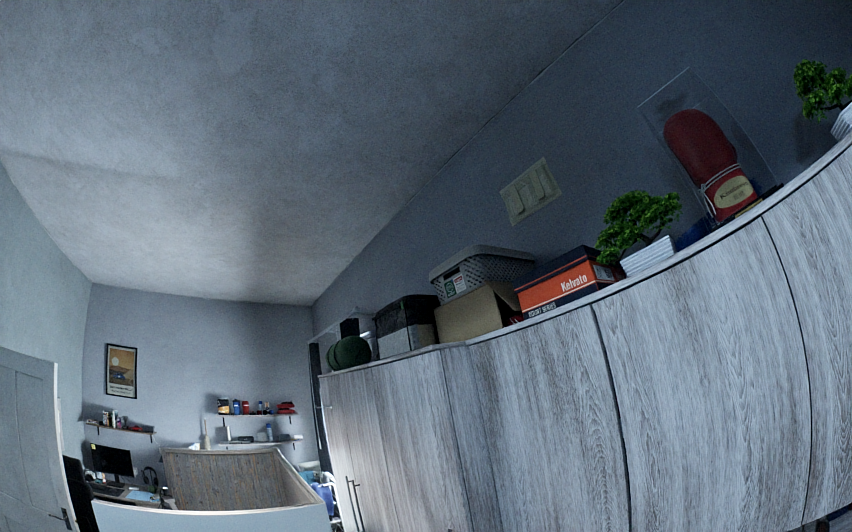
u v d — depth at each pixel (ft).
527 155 4.053
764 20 0.982
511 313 3.927
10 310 1.872
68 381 4.101
